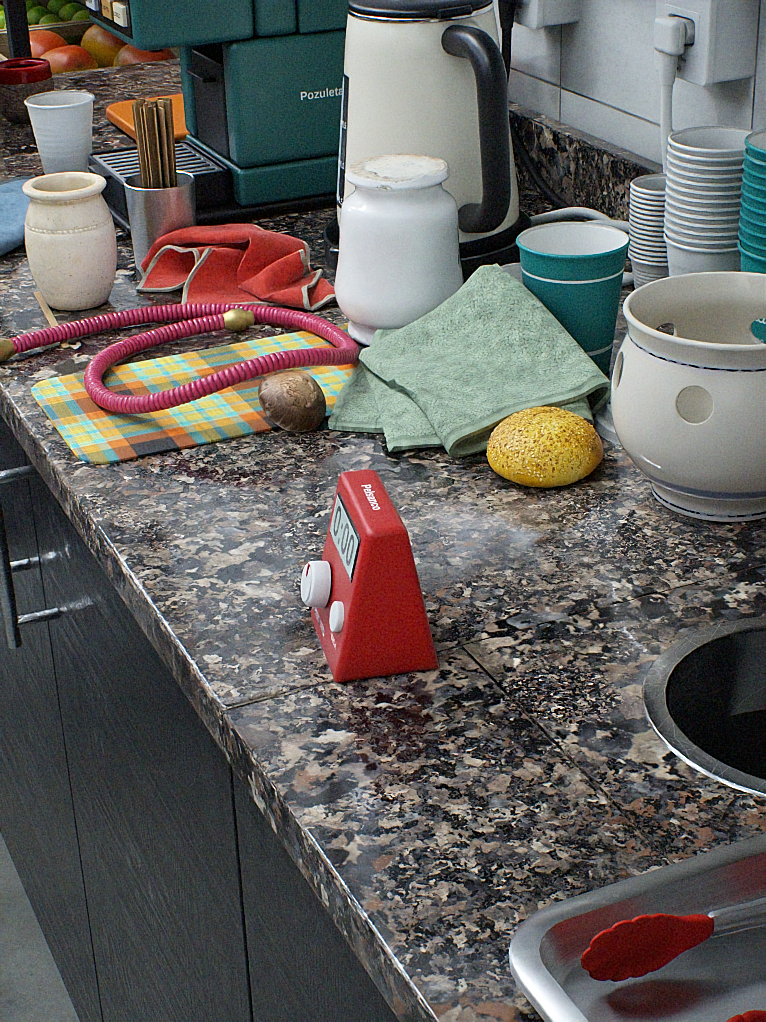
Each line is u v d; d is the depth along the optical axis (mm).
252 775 825
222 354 1284
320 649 903
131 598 989
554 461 1051
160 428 1164
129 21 1482
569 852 745
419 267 1243
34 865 1850
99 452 1132
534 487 1069
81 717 1384
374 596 853
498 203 1337
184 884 1154
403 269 1242
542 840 753
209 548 1010
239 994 1073
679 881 694
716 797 777
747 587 948
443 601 945
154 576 981
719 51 1305
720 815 765
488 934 699
